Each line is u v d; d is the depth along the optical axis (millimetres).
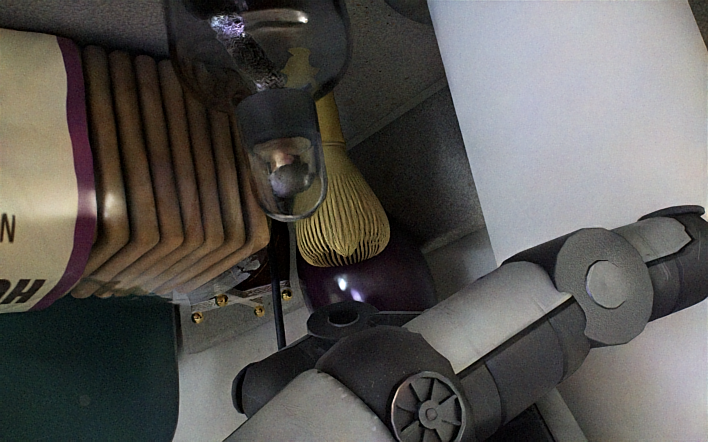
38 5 308
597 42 242
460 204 441
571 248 168
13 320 413
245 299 487
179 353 749
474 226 436
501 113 258
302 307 593
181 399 741
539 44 250
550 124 244
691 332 214
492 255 447
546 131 244
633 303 170
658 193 226
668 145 230
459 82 283
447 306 162
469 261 460
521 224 251
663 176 227
